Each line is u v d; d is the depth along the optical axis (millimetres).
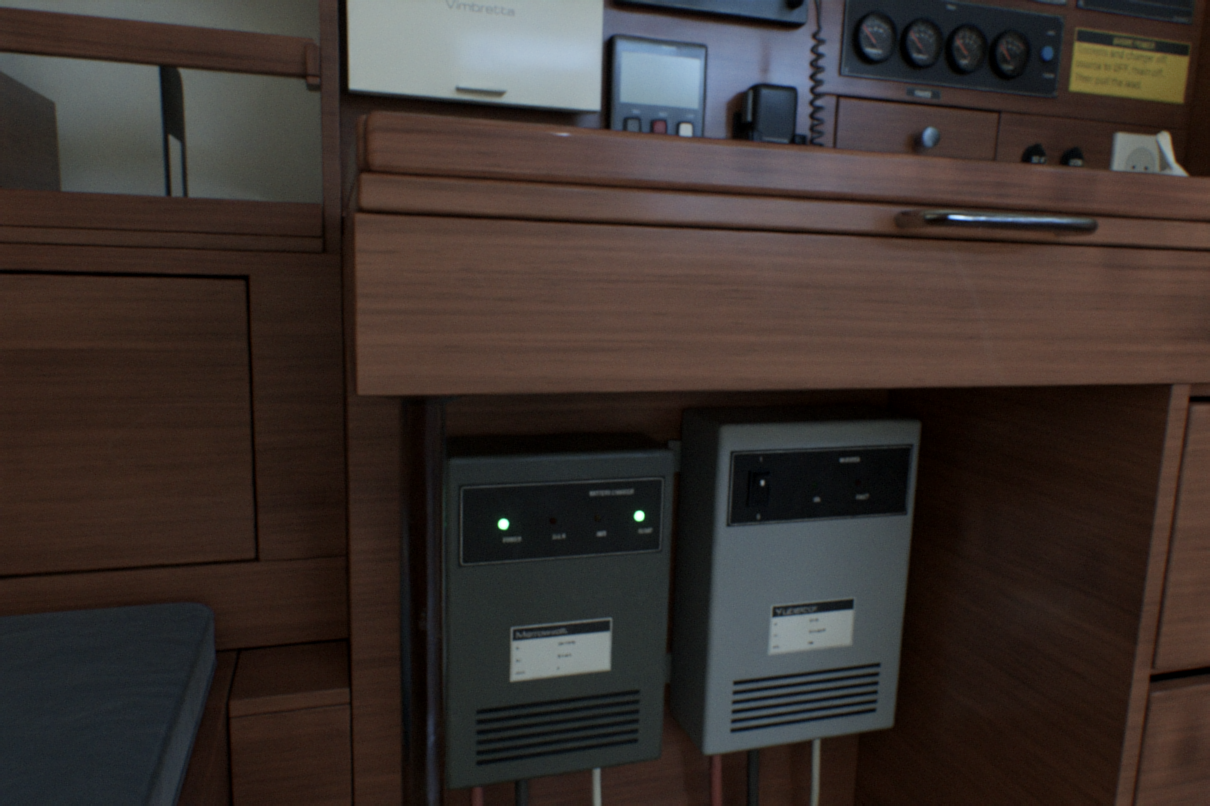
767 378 472
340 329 784
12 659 631
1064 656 652
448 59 807
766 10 918
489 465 658
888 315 488
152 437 752
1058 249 516
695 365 458
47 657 636
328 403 791
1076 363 534
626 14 895
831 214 463
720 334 459
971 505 744
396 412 712
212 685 734
